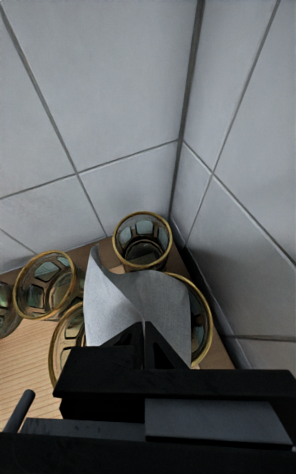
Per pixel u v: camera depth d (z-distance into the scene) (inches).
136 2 4.35
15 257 11.60
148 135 7.35
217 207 6.71
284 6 3.01
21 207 8.41
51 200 8.61
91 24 4.42
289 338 5.07
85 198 9.18
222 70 4.67
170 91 6.23
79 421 2.08
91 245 12.77
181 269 10.66
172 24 4.86
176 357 3.27
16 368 9.08
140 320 4.61
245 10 3.66
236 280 6.84
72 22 4.31
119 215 11.27
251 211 5.07
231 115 4.81
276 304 5.14
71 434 1.98
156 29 4.85
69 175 7.83
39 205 8.64
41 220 9.52
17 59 4.53
